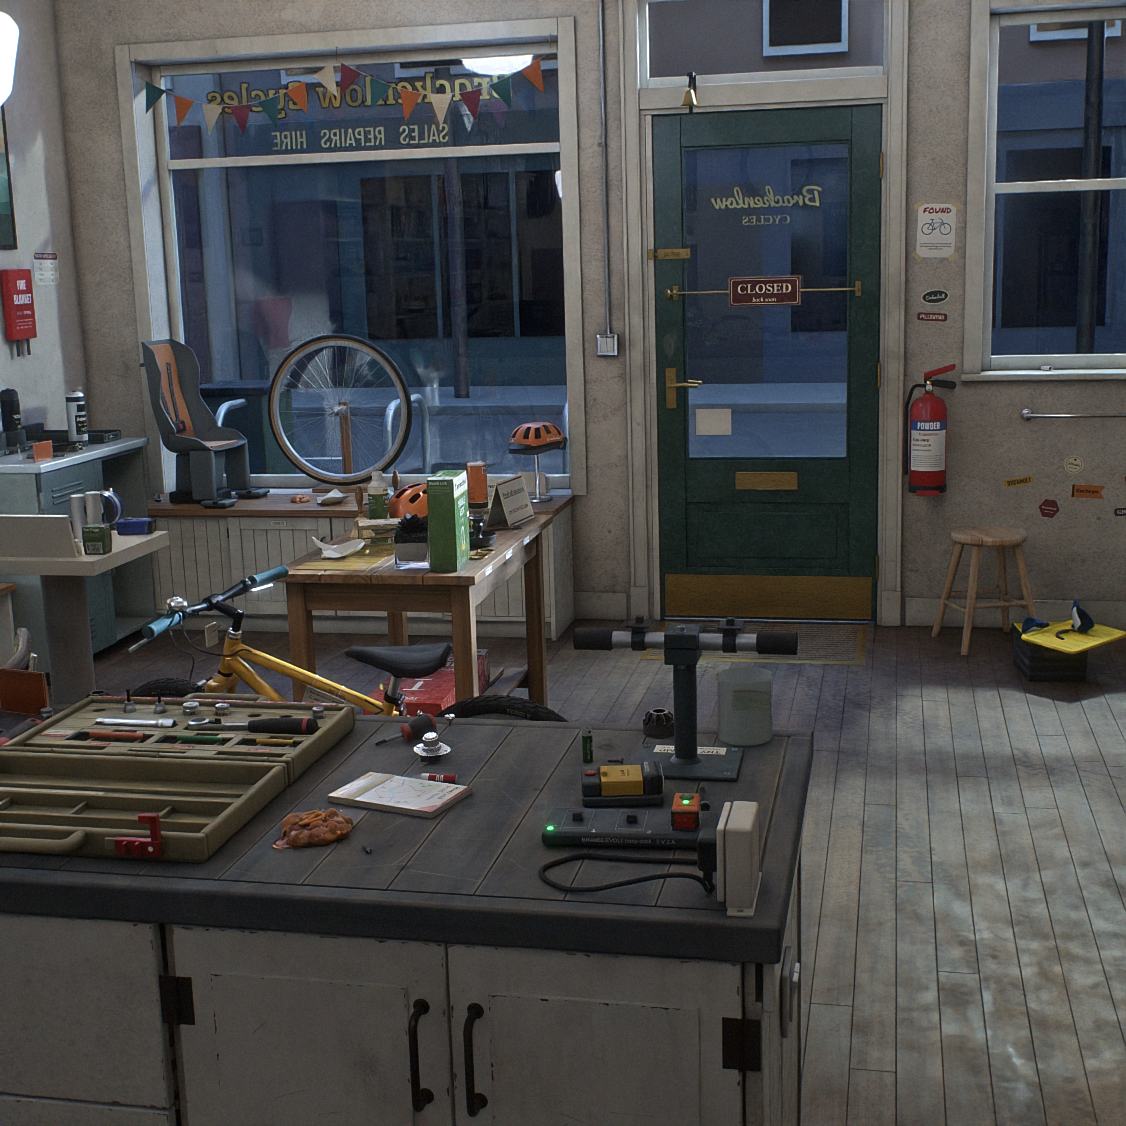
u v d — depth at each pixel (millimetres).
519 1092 1730
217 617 6767
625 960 1675
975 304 6173
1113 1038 3099
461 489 4327
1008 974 3383
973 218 6110
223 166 6915
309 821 1894
